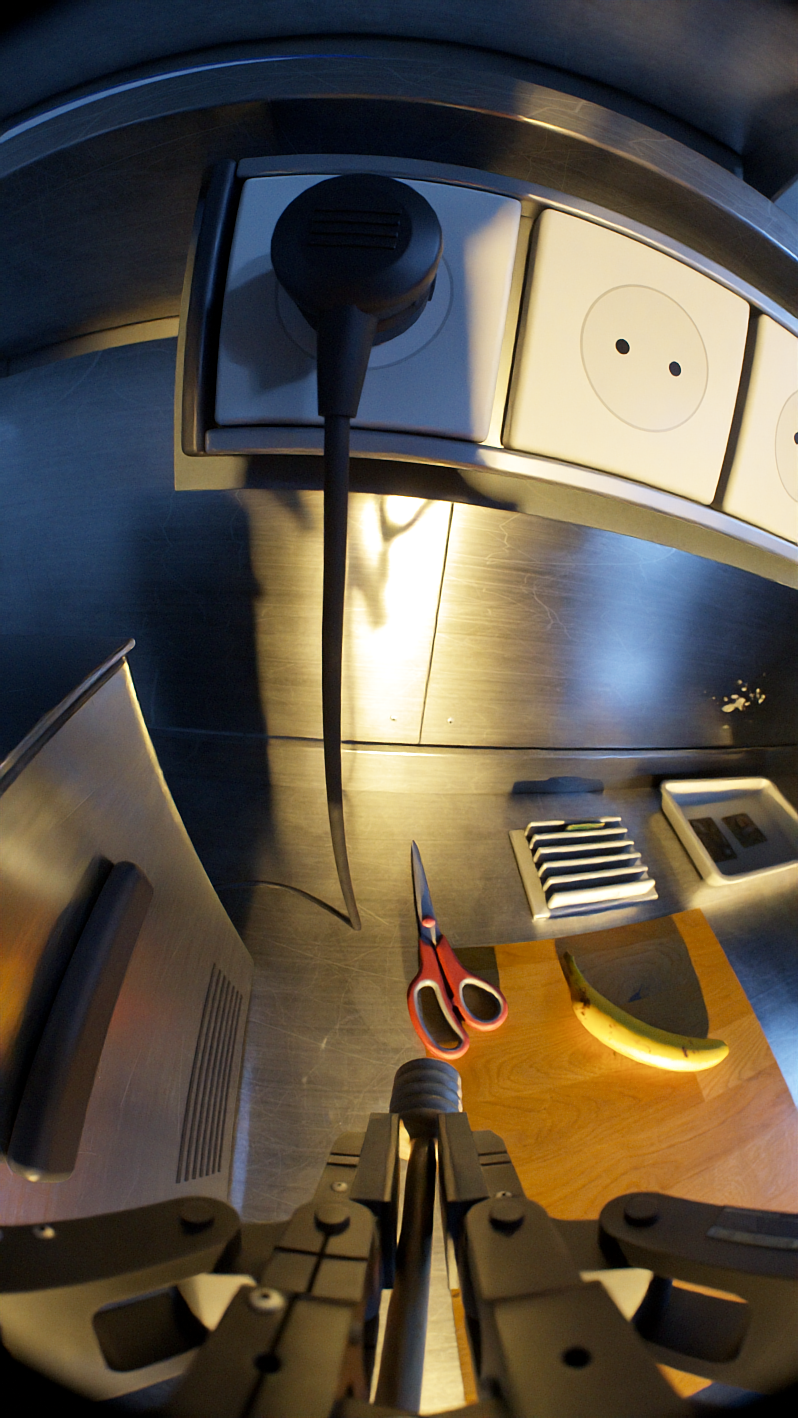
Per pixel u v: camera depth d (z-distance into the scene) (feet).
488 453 0.345
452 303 0.263
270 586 1.089
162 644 1.141
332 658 0.357
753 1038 0.675
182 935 0.465
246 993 0.713
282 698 1.293
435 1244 0.325
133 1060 0.270
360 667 1.259
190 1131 0.322
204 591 1.070
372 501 0.995
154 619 1.093
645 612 1.239
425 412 0.319
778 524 0.391
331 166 0.171
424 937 0.986
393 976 0.895
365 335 0.212
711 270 0.227
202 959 0.519
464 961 0.950
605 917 1.095
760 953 0.924
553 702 1.402
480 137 0.178
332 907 1.014
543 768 1.513
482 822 1.423
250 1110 0.534
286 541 1.027
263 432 0.314
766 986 0.815
